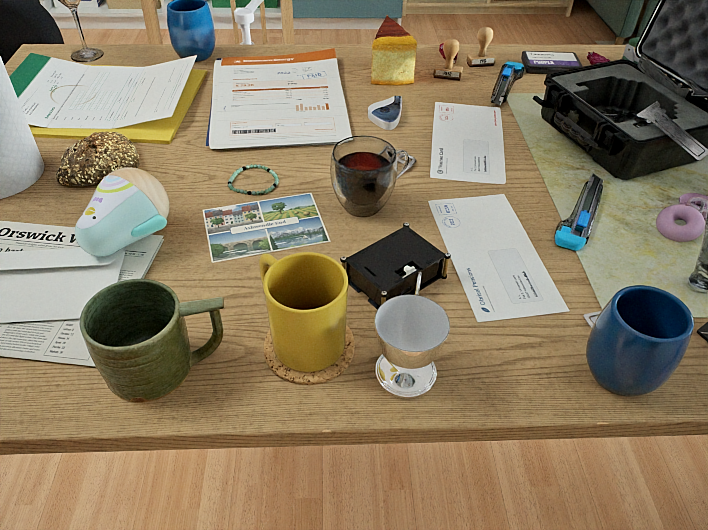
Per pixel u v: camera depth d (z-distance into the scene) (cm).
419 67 110.6
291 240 75.1
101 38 290.1
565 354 63.1
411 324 59.7
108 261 69.4
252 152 89.3
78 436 55.2
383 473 131.6
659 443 138.2
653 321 59.7
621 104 97.0
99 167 81.0
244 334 64.2
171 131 92.0
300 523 123.3
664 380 56.1
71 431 55.5
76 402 57.7
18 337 62.6
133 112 94.6
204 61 110.7
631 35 282.6
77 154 82.2
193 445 56.7
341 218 78.6
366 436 56.9
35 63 103.3
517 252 74.3
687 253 74.7
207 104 99.4
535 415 57.7
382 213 79.5
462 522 124.1
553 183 84.8
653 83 93.4
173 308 58.8
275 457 133.8
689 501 128.3
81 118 94.1
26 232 74.6
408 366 55.1
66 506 125.0
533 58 110.6
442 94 103.4
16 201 79.9
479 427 56.7
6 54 129.5
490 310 67.2
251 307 67.0
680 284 70.7
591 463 134.2
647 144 80.7
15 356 61.1
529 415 57.6
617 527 124.0
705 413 58.2
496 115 98.4
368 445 136.4
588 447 137.1
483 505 126.8
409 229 71.5
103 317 58.1
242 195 81.7
